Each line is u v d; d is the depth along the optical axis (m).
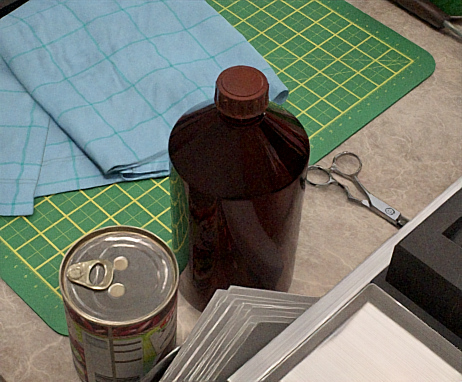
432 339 0.520
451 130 0.818
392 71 0.862
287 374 0.515
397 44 0.887
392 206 0.760
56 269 0.707
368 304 0.546
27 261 0.712
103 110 0.806
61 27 0.861
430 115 0.829
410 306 0.532
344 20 0.908
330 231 0.741
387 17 0.917
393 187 0.773
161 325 0.580
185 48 0.863
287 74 0.856
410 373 0.518
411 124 0.822
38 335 0.673
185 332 0.677
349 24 0.904
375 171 0.784
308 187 0.771
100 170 0.770
